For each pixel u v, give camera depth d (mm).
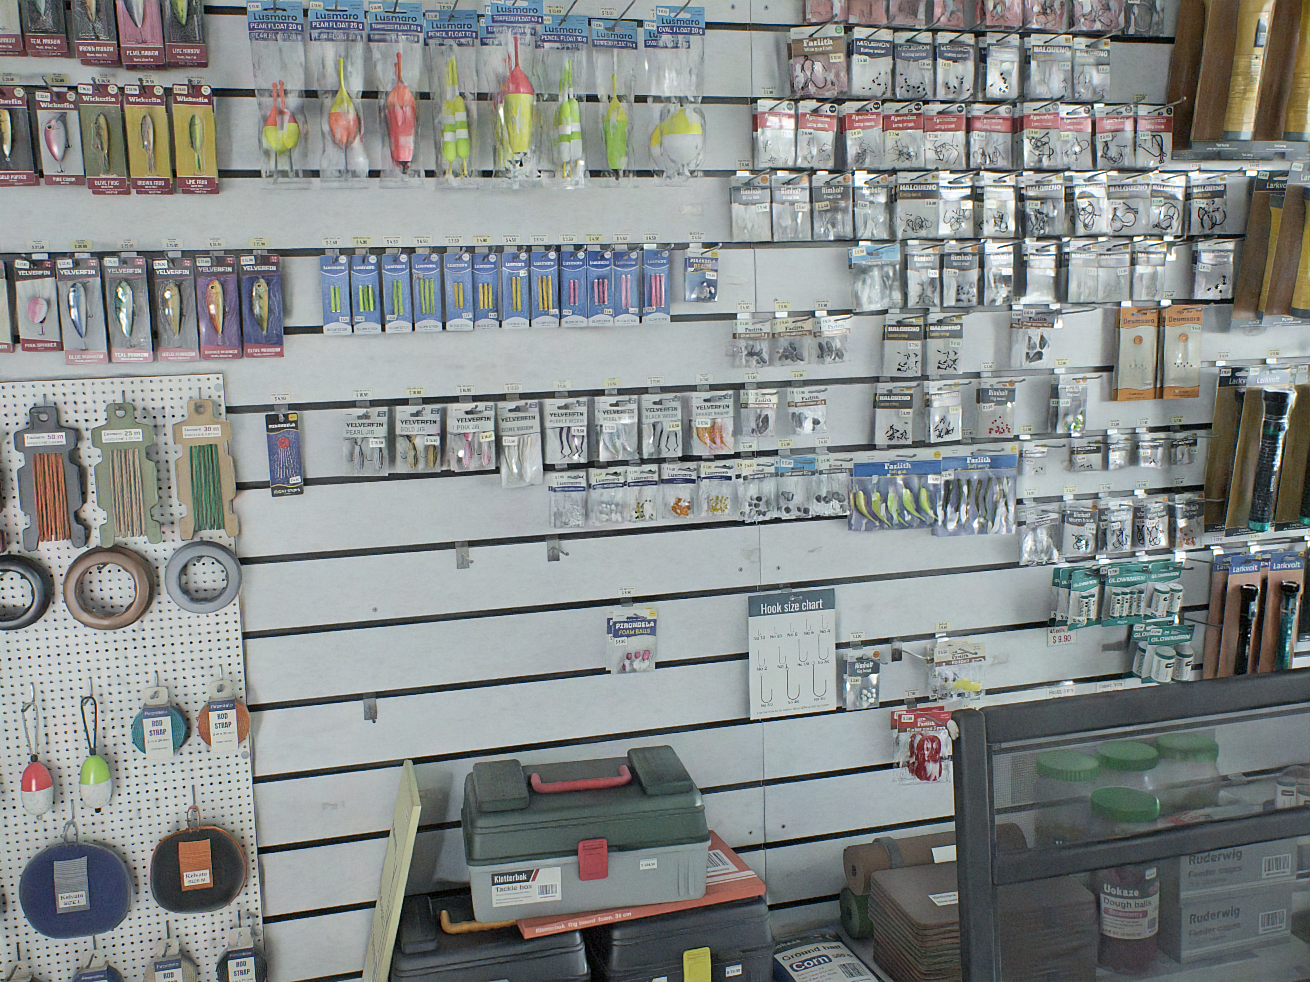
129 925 1841
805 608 2064
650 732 2056
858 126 1974
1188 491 2264
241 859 1840
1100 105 2132
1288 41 2075
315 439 1847
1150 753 1169
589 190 1912
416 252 1861
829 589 2072
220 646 1829
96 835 1814
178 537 1796
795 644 2067
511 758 1985
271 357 1809
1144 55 2136
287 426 1810
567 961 1774
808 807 2135
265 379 1819
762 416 1988
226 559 1774
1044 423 2168
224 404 1791
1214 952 1195
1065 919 1151
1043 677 2228
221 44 1751
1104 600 2170
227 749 1813
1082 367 2190
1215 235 2086
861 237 2005
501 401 1914
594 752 2021
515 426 1888
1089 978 1160
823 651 2082
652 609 1970
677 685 2045
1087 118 2086
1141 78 2140
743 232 1961
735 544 2043
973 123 2037
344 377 1848
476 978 1744
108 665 1791
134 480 1722
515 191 1882
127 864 1830
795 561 2075
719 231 1974
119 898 1793
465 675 1949
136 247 1752
